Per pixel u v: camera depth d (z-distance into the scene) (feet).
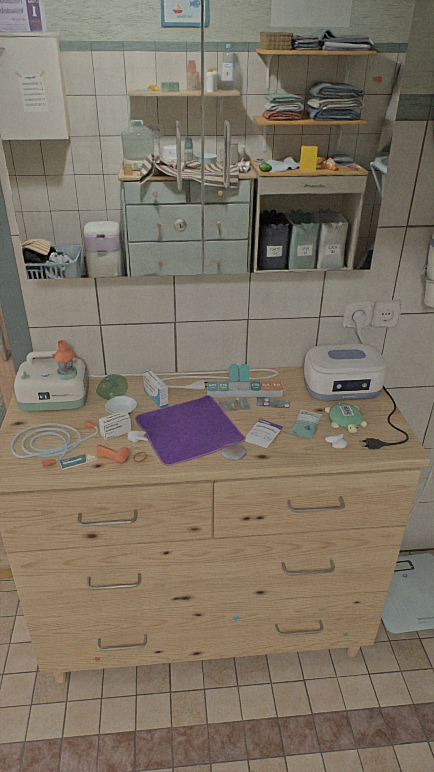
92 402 4.955
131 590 4.878
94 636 5.180
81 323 5.046
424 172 4.608
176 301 5.018
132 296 4.952
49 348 5.151
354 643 5.644
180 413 4.817
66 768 5.094
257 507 4.476
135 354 5.270
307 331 5.311
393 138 4.439
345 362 4.847
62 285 4.836
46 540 4.452
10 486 4.101
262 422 4.695
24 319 4.961
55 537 4.443
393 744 5.288
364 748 5.257
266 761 5.155
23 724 5.405
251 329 5.242
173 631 5.253
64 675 5.681
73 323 5.038
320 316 5.242
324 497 4.486
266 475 4.281
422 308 5.295
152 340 5.208
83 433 4.588
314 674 5.838
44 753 5.196
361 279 5.073
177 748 5.240
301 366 5.518
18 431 4.604
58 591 4.795
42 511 4.281
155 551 4.640
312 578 5.024
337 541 4.787
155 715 5.485
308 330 5.306
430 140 4.476
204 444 4.471
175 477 4.205
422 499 6.704
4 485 4.091
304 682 5.772
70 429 4.631
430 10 3.992
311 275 5.006
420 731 5.382
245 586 4.996
